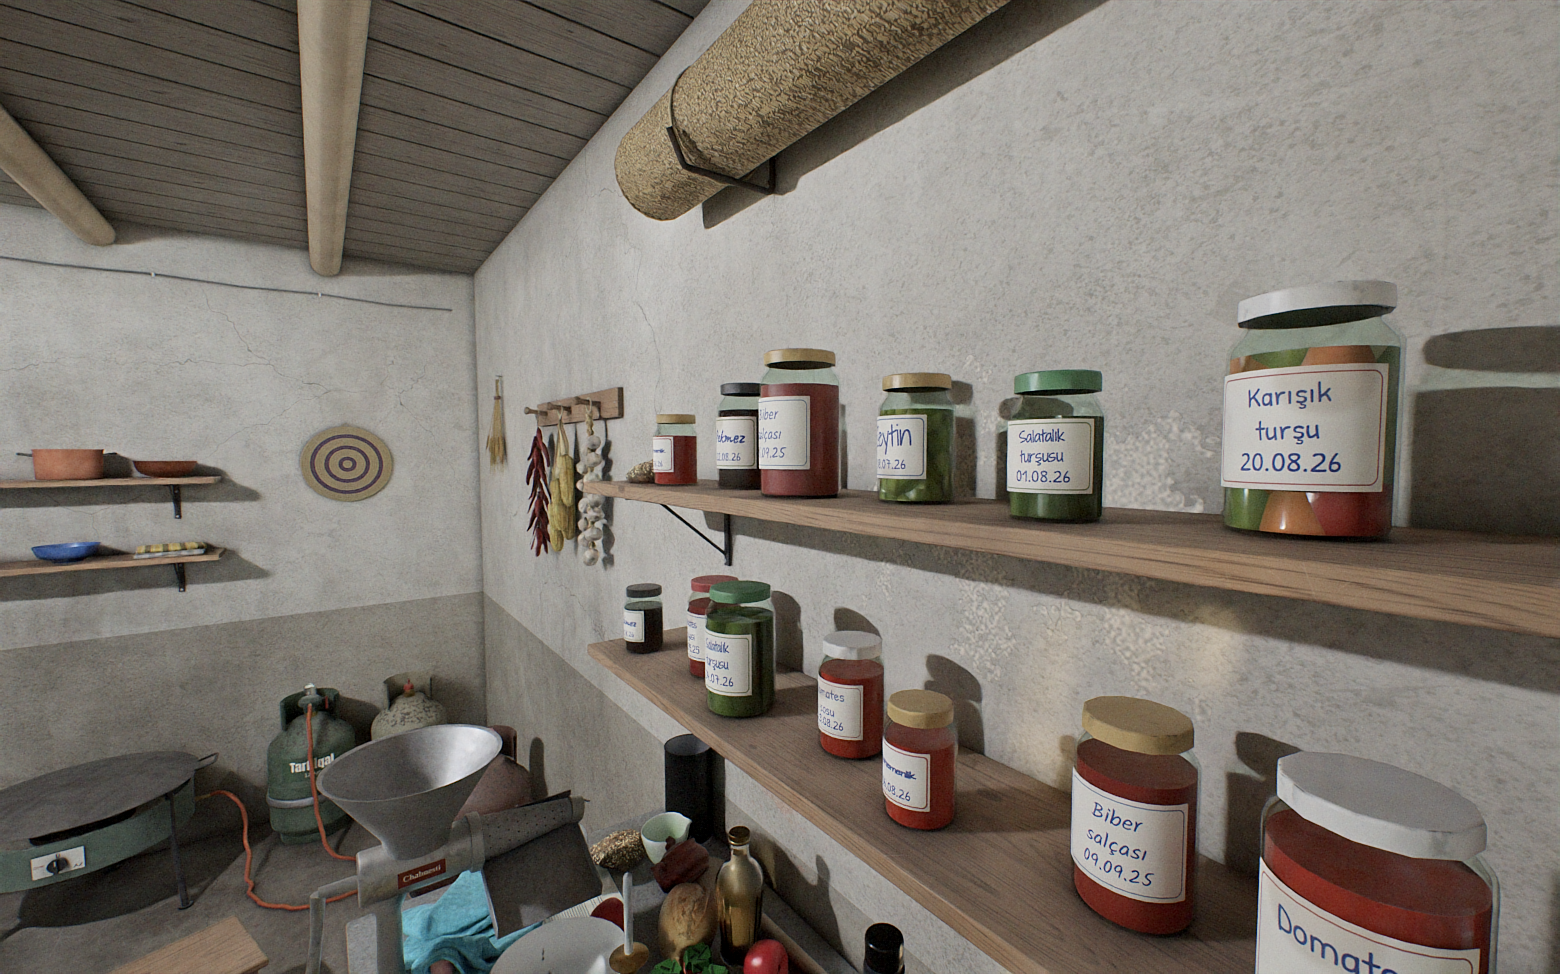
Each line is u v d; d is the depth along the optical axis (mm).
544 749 2432
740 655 881
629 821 1398
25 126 1731
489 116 1683
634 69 1477
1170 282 601
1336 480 384
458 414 3167
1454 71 448
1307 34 512
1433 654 467
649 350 1541
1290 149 524
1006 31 731
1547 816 426
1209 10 567
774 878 1182
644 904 1141
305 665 2841
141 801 2124
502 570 2897
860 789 706
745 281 1189
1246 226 550
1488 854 448
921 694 669
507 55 1425
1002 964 488
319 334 2819
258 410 2705
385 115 1677
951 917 527
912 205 854
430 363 3084
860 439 952
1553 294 416
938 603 842
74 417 2386
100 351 2419
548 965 976
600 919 1004
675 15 1295
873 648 772
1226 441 438
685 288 1381
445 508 3150
